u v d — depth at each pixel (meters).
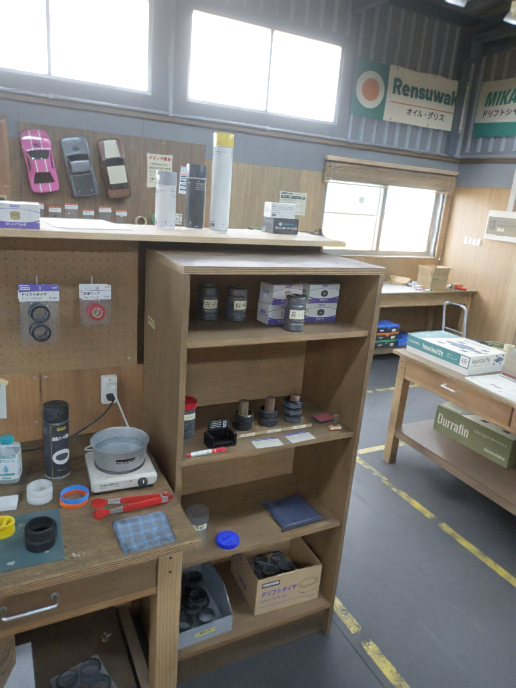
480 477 2.678
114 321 1.581
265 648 1.847
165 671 1.314
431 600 2.154
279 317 1.582
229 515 1.783
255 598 1.794
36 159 3.742
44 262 1.441
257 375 1.872
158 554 1.153
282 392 1.947
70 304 1.507
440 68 5.224
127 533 1.178
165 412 1.473
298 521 1.757
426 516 2.731
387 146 5.155
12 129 3.721
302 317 1.504
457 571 2.339
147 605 1.824
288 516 1.798
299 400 1.702
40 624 1.114
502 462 2.812
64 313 1.506
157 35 3.969
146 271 1.563
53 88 3.761
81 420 1.626
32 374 1.516
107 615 1.749
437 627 2.019
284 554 1.994
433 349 2.904
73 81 3.822
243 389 1.862
